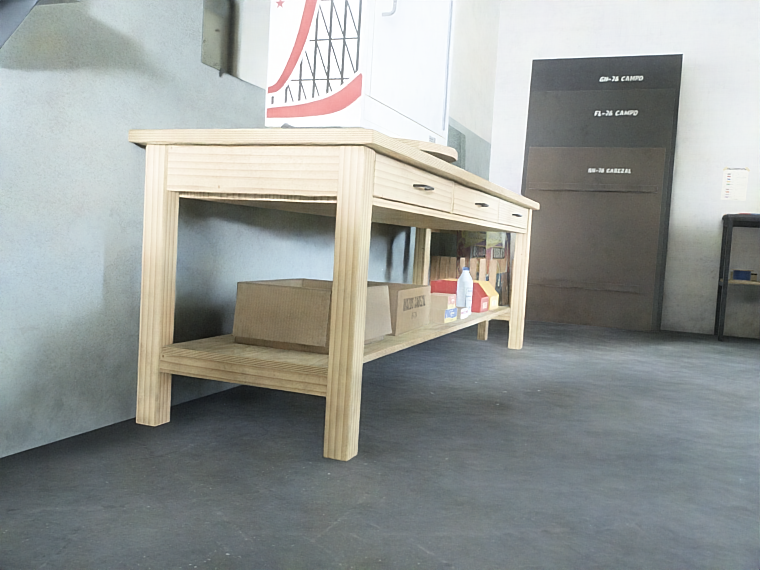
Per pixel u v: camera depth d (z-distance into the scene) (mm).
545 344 3735
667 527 1291
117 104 1684
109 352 1723
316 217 2695
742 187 4657
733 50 4649
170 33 1841
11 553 1041
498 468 1580
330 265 2843
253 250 2297
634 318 4723
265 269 2376
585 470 1603
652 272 4699
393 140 1592
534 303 4963
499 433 1880
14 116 1423
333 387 1568
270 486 1382
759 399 2565
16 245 1451
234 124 2142
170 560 1048
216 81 2041
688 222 4784
